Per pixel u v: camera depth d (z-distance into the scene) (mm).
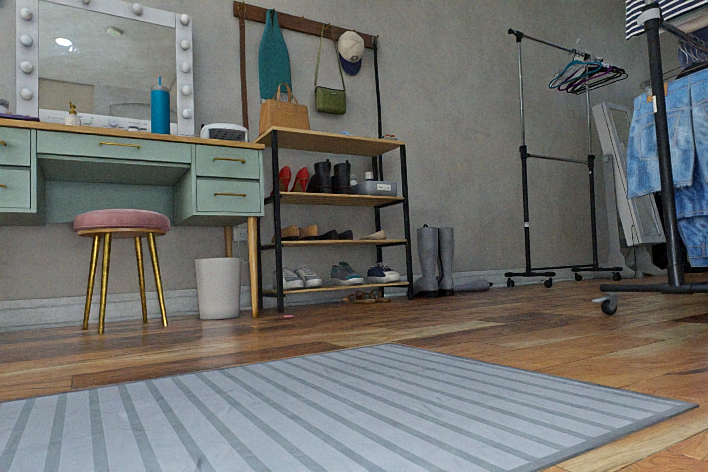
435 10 3338
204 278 2012
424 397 676
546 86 3915
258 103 2590
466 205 3330
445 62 3344
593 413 572
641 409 579
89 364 1086
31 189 1608
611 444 484
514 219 3574
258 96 2594
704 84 1527
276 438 539
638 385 695
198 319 2050
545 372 801
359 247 2845
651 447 471
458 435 521
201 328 1702
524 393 672
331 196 2396
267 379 836
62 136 1668
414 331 1365
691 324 1247
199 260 2024
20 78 1951
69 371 1013
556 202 3851
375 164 2892
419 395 687
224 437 551
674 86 1615
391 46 3105
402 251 3008
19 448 547
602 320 1406
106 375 952
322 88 2727
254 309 1997
